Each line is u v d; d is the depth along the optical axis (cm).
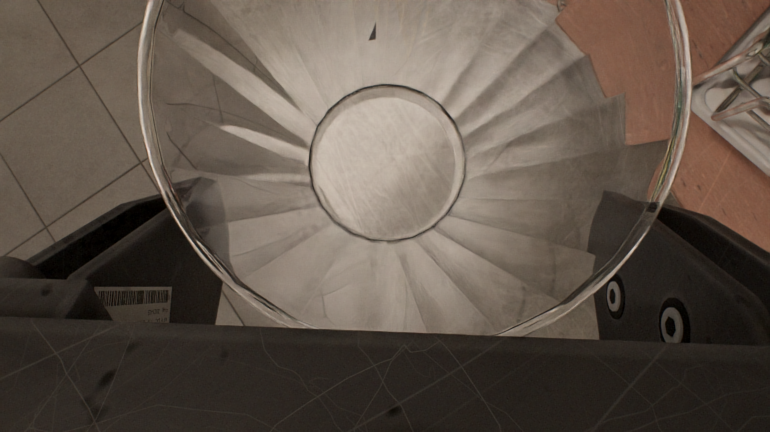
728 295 5.5
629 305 7.9
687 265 6.3
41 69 133.6
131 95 132.0
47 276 7.6
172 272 7.9
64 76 133.3
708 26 35.8
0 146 134.0
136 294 6.8
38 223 133.1
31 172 133.4
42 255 7.5
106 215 8.1
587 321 36.4
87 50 132.9
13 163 133.7
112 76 132.4
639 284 7.6
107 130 132.2
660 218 8.2
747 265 7.2
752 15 35.7
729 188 35.6
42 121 133.4
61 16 133.4
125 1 132.4
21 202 133.5
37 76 133.6
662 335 6.8
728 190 35.6
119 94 132.2
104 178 132.1
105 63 132.5
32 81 133.7
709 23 35.8
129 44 132.2
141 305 7.0
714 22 35.8
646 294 7.4
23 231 133.3
